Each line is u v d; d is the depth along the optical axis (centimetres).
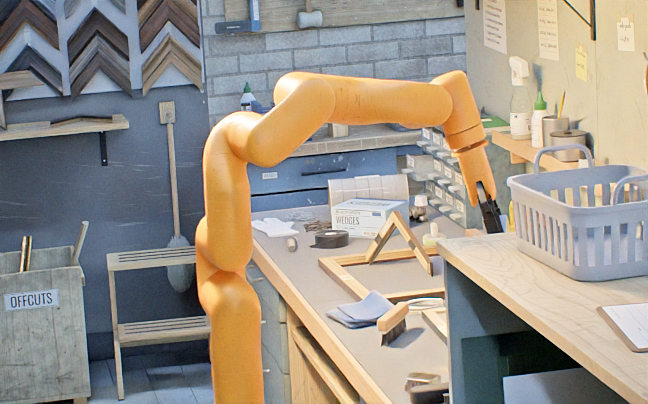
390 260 451.4
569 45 438.5
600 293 260.4
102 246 719.9
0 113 687.8
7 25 693.8
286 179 667.3
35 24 697.1
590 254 283.2
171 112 710.4
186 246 705.6
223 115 721.8
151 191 720.6
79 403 668.1
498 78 499.2
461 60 738.9
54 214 713.9
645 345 231.5
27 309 657.9
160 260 684.2
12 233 711.6
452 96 342.2
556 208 270.5
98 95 710.1
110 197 717.5
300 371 466.5
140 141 716.5
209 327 672.5
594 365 228.1
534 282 269.3
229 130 328.5
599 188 393.9
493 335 304.1
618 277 267.3
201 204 725.7
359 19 725.4
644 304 251.2
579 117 436.0
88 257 719.5
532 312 252.6
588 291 262.0
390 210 477.8
